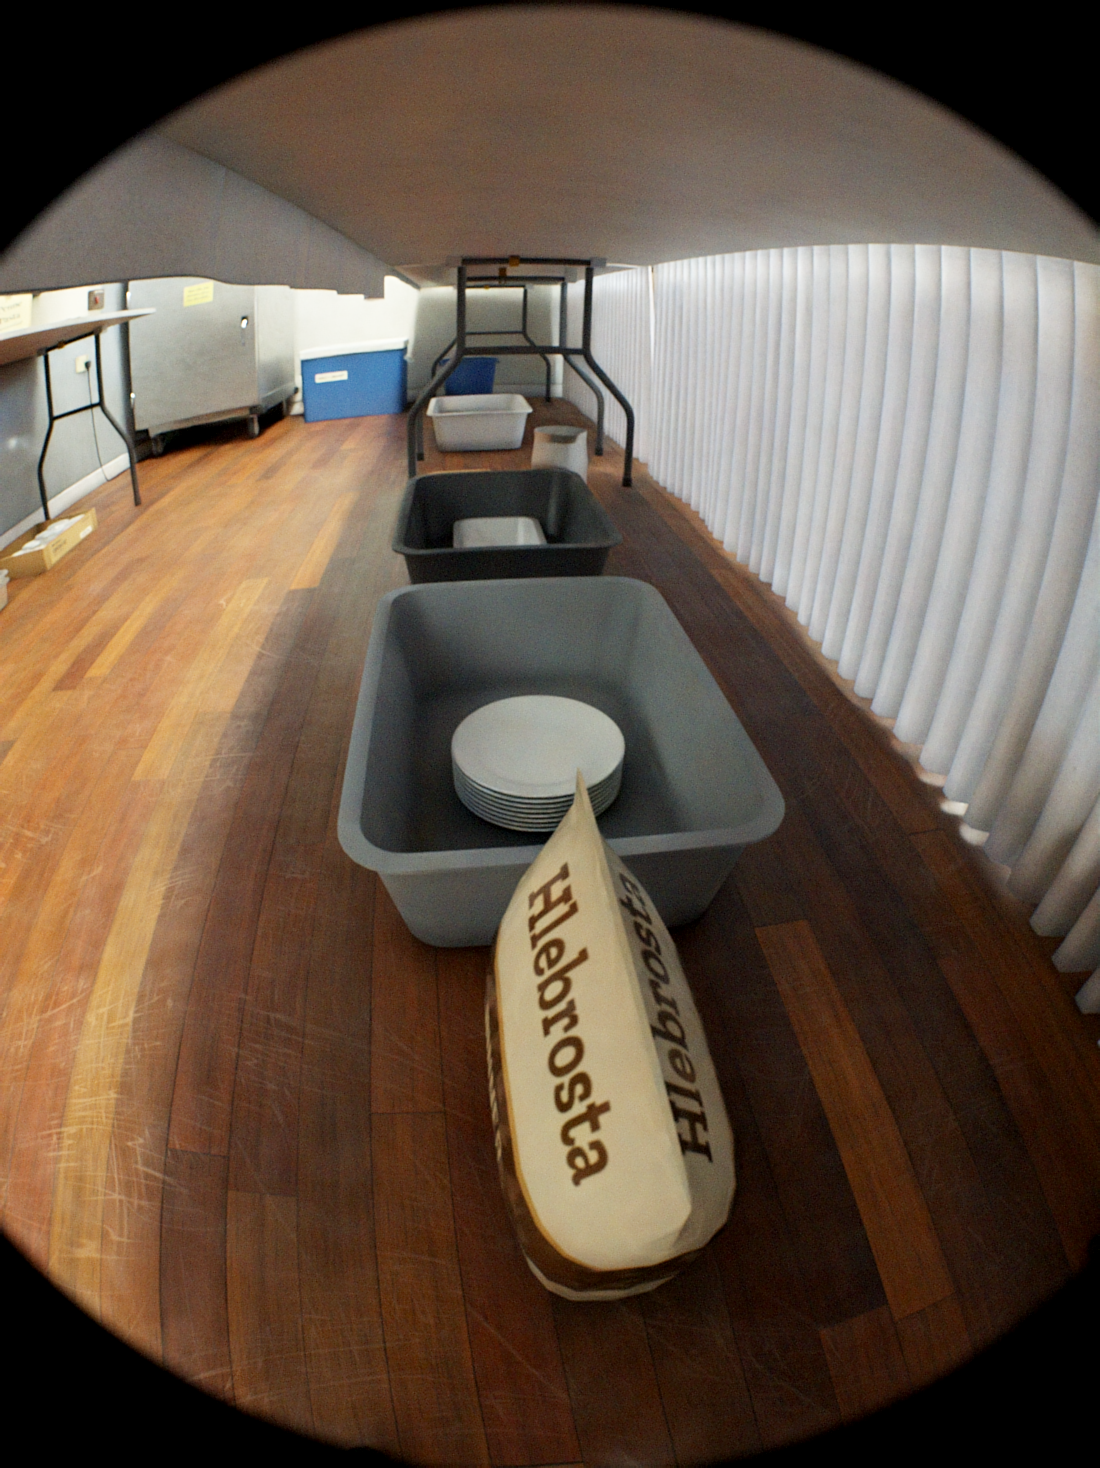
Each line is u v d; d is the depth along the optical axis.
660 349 1.755
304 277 0.738
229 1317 0.297
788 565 1.240
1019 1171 0.390
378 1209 0.404
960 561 0.723
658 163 0.447
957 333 0.599
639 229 0.905
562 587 0.934
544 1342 0.321
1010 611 0.636
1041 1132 0.417
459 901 0.562
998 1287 0.300
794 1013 0.563
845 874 0.704
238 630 1.137
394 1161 0.441
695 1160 0.229
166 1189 0.378
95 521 1.770
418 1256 0.375
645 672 0.900
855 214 0.508
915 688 0.848
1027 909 0.645
